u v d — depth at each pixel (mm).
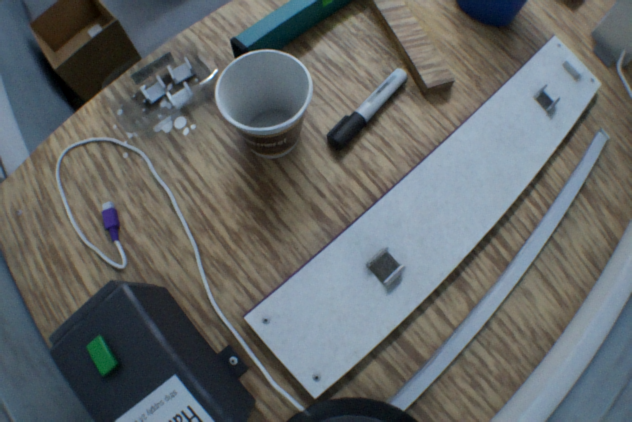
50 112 908
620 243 348
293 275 322
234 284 334
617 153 387
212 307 328
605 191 371
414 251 329
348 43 412
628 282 301
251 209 354
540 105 379
